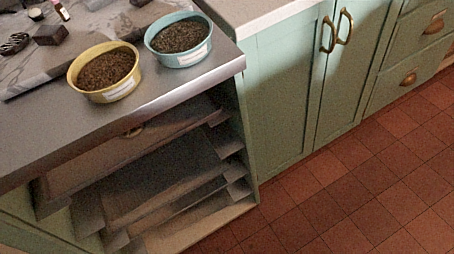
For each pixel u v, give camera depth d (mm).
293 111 1006
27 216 626
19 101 581
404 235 1166
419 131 1425
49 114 547
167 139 699
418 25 1025
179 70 566
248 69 742
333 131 1295
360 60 1003
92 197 846
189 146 1094
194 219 1202
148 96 536
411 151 1370
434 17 1041
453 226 1160
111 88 507
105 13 676
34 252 669
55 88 588
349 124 1318
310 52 834
